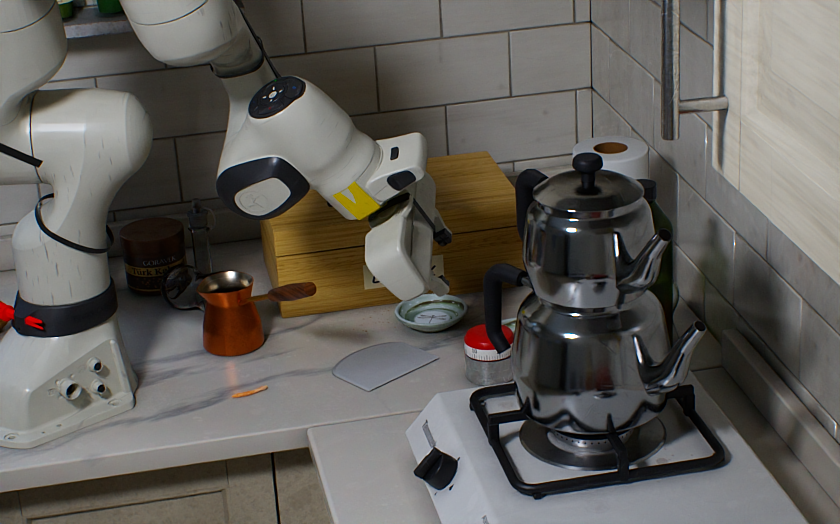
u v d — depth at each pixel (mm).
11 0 1825
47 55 1893
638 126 2405
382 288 2324
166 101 2491
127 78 2467
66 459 1994
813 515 1796
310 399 2096
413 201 2034
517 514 1690
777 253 1946
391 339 2236
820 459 1835
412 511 1847
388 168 1967
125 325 2322
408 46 2532
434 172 2434
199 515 2103
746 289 2061
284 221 2296
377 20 2507
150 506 2089
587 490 1723
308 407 2077
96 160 1979
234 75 1999
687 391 1827
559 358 1716
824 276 1821
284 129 1914
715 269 2163
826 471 1822
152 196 2542
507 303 2317
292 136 1919
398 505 1860
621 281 1679
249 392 2113
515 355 1771
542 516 1684
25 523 2057
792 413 1899
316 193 2385
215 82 2495
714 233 2149
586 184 1702
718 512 1672
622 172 2158
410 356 2182
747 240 2036
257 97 1941
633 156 2162
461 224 2311
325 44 2505
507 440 1825
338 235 2282
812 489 1842
